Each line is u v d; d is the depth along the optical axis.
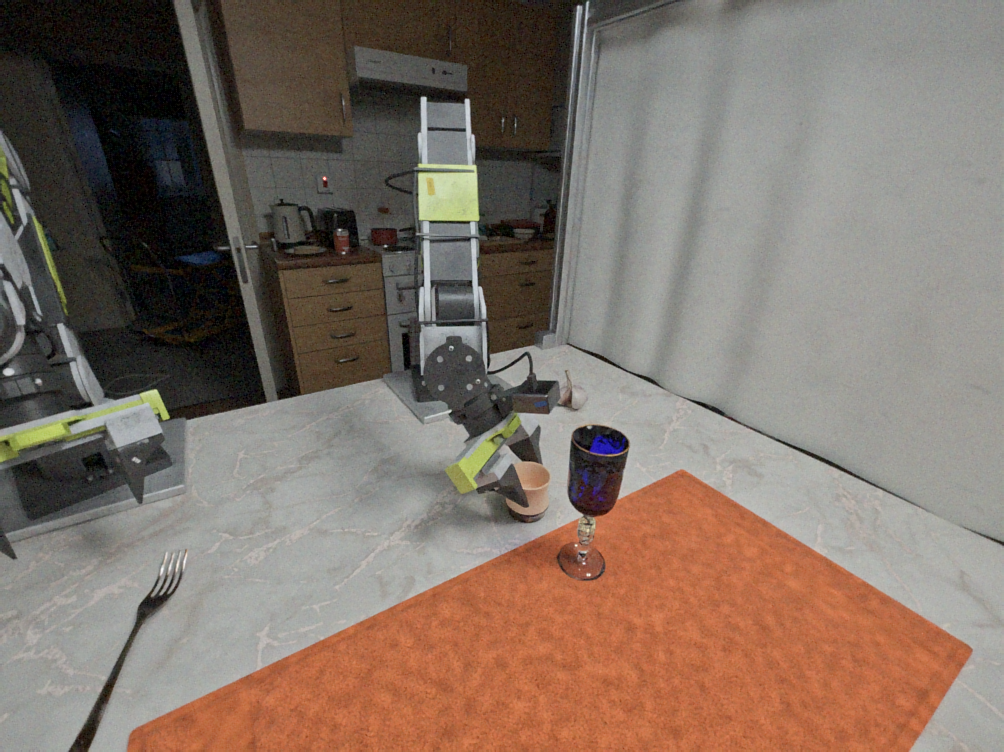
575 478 0.402
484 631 0.394
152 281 4.070
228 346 3.443
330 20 1.974
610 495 0.398
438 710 0.335
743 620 0.410
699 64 0.695
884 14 0.504
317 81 2.033
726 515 0.539
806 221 0.613
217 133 1.509
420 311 0.447
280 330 2.460
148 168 5.102
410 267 2.345
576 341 1.082
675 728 0.327
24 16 2.914
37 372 0.372
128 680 0.353
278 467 0.612
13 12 2.884
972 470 0.518
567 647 0.382
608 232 0.927
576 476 0.400
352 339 2.312
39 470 0.550
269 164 2.308
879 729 0.330
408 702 0.339
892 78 0.514
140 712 0.333
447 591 0.431
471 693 0.346
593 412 0.779
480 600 0.423
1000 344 0.481
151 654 0.372
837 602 0.430
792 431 0.692
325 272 2.109
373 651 0.375
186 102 3.497
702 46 0.685
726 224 0.707
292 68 1.965
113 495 0.533
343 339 2.285
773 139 0.629
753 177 0.662
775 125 0.623
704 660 0.375
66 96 3.370
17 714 0.329
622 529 0.513
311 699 0.340
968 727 0.336
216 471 0.601
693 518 0.533
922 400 0.547
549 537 0.499
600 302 0.995
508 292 2.760
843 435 0.637
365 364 2.407
